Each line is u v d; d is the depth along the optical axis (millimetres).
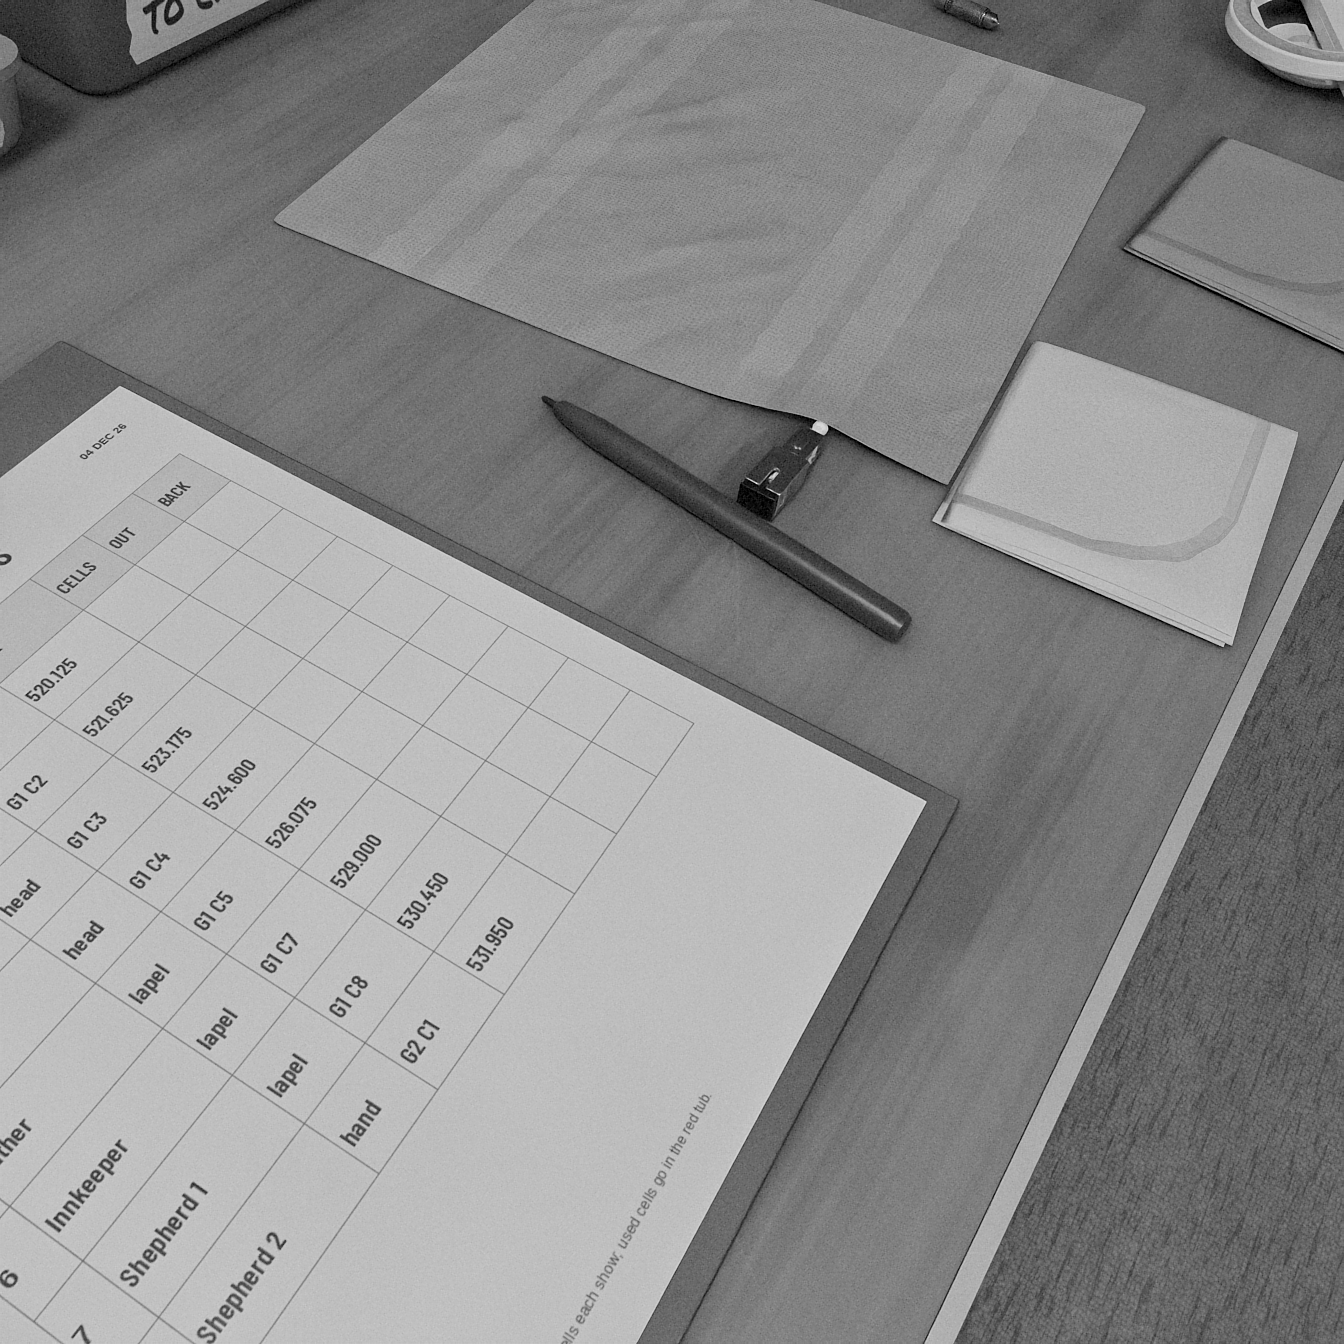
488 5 560
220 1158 269
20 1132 270
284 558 365
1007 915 320
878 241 478
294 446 397
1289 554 400
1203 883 1170
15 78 503
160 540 366
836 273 465
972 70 555
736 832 323
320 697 338
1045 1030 303
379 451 398
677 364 430
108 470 380
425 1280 258
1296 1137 1039
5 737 325
